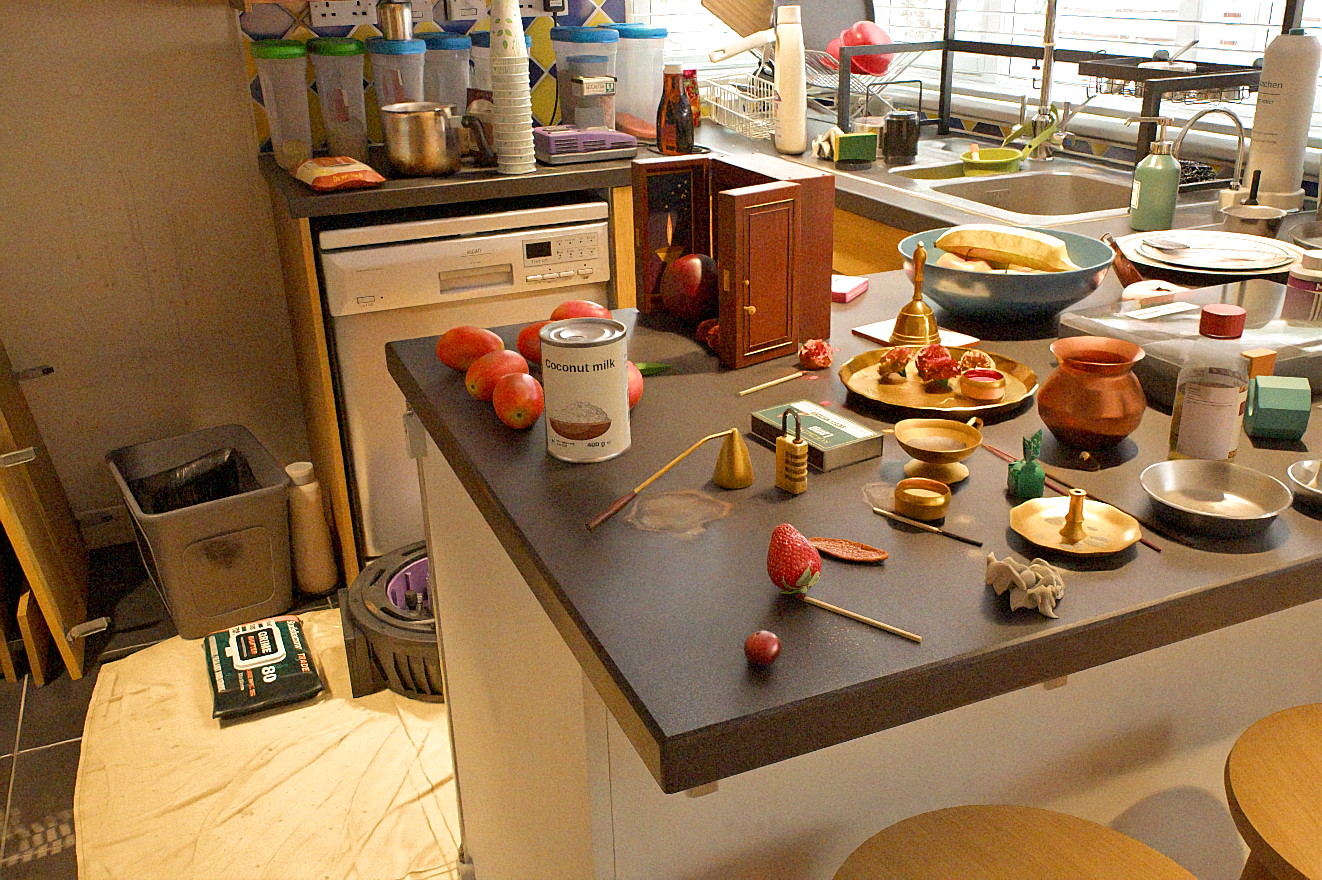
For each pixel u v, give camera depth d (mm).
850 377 1209
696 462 1030
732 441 970
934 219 1940
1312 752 1046
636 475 1008
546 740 1053
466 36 2586
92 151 2629
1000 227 1416
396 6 2449
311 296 2328
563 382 1009
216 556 2458
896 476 992
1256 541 869
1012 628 767
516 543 918
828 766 1036
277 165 2615
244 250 2828
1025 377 1180
